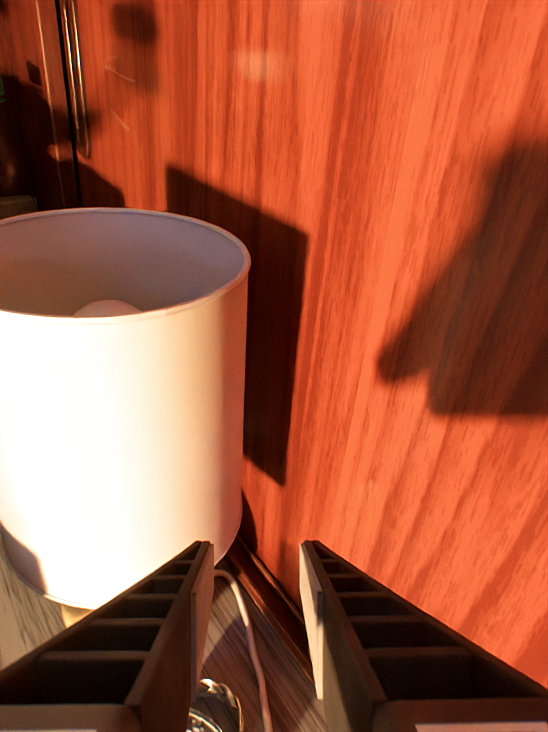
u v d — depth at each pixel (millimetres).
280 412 342
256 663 365
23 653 364
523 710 56
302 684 360
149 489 232
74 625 80
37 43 491
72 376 195
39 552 251
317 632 100
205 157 336
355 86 223
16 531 253
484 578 214
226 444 258
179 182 374
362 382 244
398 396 227
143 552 251
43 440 211
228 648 377
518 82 153
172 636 78
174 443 227
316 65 238
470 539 214
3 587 405
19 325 185
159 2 333
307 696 354
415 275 203
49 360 191
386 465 245
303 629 384
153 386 207
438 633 78
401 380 223
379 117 217
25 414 206
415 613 85
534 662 204
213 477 257
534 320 168
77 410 203
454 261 187
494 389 187
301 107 253
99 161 493
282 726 337
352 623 82
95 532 238
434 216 189
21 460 221
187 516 254
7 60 580
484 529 207
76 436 209
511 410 183
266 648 379
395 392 228
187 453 235
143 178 422
